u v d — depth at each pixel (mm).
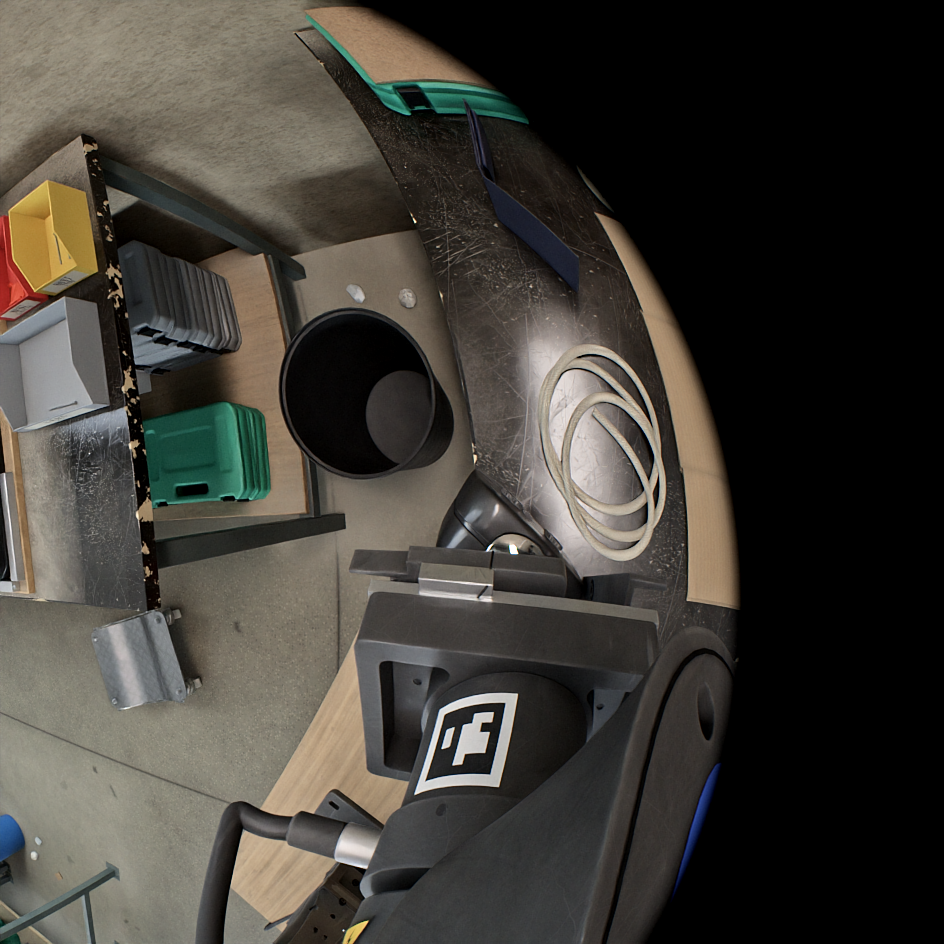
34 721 2593
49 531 862
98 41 348
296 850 584
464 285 301
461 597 110
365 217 815
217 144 630
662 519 184
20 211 666
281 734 1488
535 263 222
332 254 1016
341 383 978
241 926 1723
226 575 1553
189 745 1801
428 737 108
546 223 181
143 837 2098
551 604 90
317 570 1309
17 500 891
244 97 467
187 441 1149
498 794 75
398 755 151
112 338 666
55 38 338
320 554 1293
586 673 73
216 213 842
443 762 94
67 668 2284
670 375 114
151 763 1975
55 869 2775
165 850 2002
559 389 258
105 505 748
